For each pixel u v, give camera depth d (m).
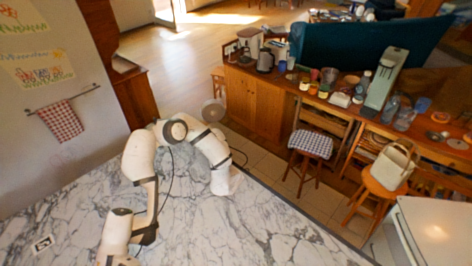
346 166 2.416
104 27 2.030
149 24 5.871
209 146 1.169
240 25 5.850
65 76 1.709
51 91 1.688
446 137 1.756
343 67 3.863
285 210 1.386
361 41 3.590
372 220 2.206
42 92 1.655
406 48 3.712
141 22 5.583
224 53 2.615
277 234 1.286
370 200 2.356
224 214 1.370
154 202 0.903
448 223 1.263
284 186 2.479
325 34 3.487
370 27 3.458
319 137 2.116
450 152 1.650
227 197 1.449
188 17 6.310
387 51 1.684
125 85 2.410
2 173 1.728
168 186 1.511
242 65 2.531
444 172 1.906
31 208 1.413
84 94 1.853
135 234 0.849
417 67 3.953
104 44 2.091
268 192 1.473
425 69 3.733
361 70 3.930
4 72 1.506
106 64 2.180
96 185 1.521
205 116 3.132
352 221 2.201
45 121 1.678
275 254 1.213
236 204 1.415
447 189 2.089
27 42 1.508
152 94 2.702
